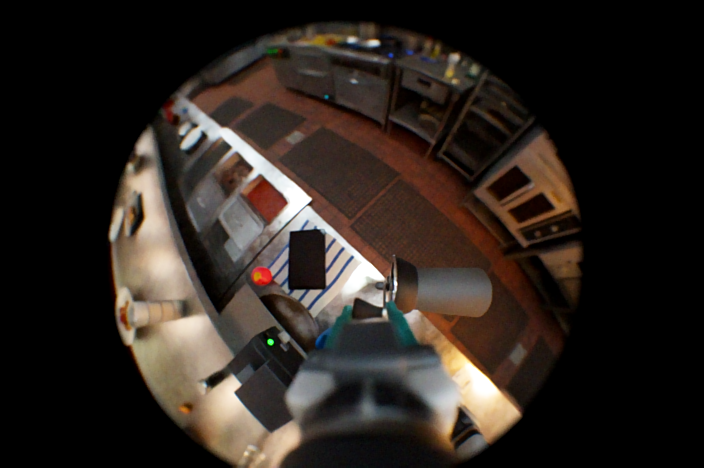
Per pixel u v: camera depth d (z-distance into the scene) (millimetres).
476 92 700
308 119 1925
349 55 941
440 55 857
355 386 51
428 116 1366
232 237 644
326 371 71
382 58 868
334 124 1853
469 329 1272
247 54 2443
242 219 658
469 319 1289
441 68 797
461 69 791
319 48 1039
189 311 372
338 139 1781
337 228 1571
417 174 1607
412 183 1591
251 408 233
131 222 472
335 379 53
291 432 288
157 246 435
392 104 1290
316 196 1658
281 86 2259
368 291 557
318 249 580
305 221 624
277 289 588
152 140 665
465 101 1173
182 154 858
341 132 1809
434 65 810
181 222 715
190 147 790
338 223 1579
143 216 489
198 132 820
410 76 898
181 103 1190
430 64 815
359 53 916
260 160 717
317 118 1912
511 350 1162
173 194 778
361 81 1218
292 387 60
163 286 399
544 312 1169
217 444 283
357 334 70
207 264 642
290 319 519
